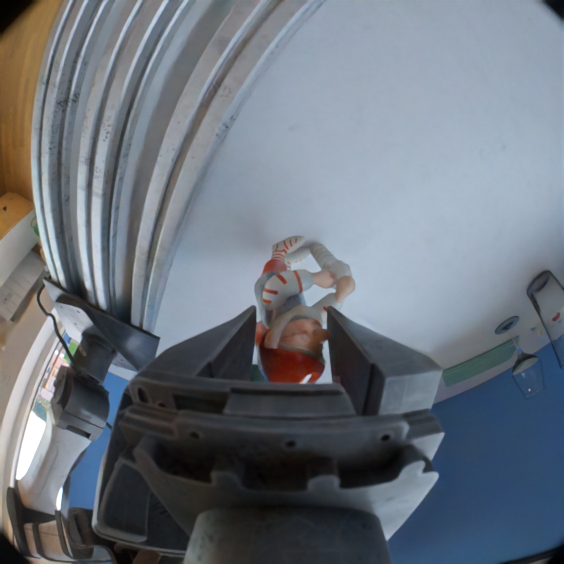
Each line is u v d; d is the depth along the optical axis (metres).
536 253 0.169
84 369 0.216
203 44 0.079
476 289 0.220
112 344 0.269
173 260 0.204
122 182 0.142
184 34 0.071
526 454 0.276
